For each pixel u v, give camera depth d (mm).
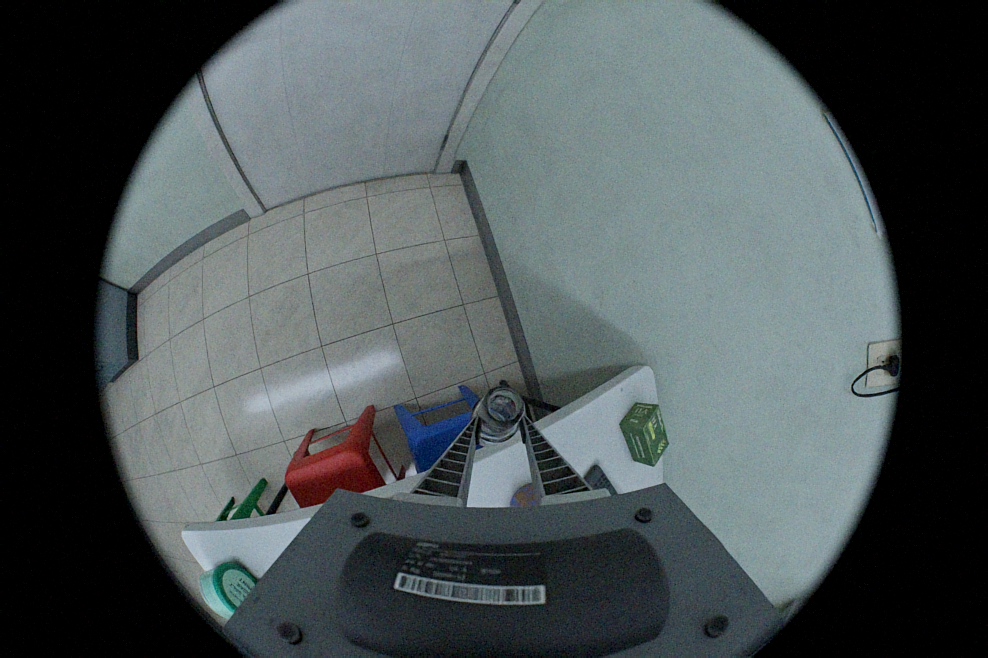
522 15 276
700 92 197
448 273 1130
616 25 201
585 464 445
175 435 425
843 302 110
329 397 877
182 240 430
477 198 1127
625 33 207
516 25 321
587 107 449
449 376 1095
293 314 833
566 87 457
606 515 61
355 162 814
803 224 156
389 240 1026
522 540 55
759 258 269
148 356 350
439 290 1107
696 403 478
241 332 711
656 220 453
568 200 665
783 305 244
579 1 187
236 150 345
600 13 193
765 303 281
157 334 406
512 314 1176
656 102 296
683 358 495
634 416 476
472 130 878
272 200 725
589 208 611
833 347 144
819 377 178
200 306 590
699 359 454
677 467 549
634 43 216
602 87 376
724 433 407
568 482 103
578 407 453
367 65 359
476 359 1152
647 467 534
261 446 705
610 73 330
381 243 1011
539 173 720
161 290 417
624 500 66
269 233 776
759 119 128
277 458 733
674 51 164
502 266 1129
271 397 760
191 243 499
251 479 646
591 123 469
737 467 367
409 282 1055
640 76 278
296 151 563
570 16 255
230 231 665
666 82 242
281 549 203
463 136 905
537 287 950
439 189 1138
